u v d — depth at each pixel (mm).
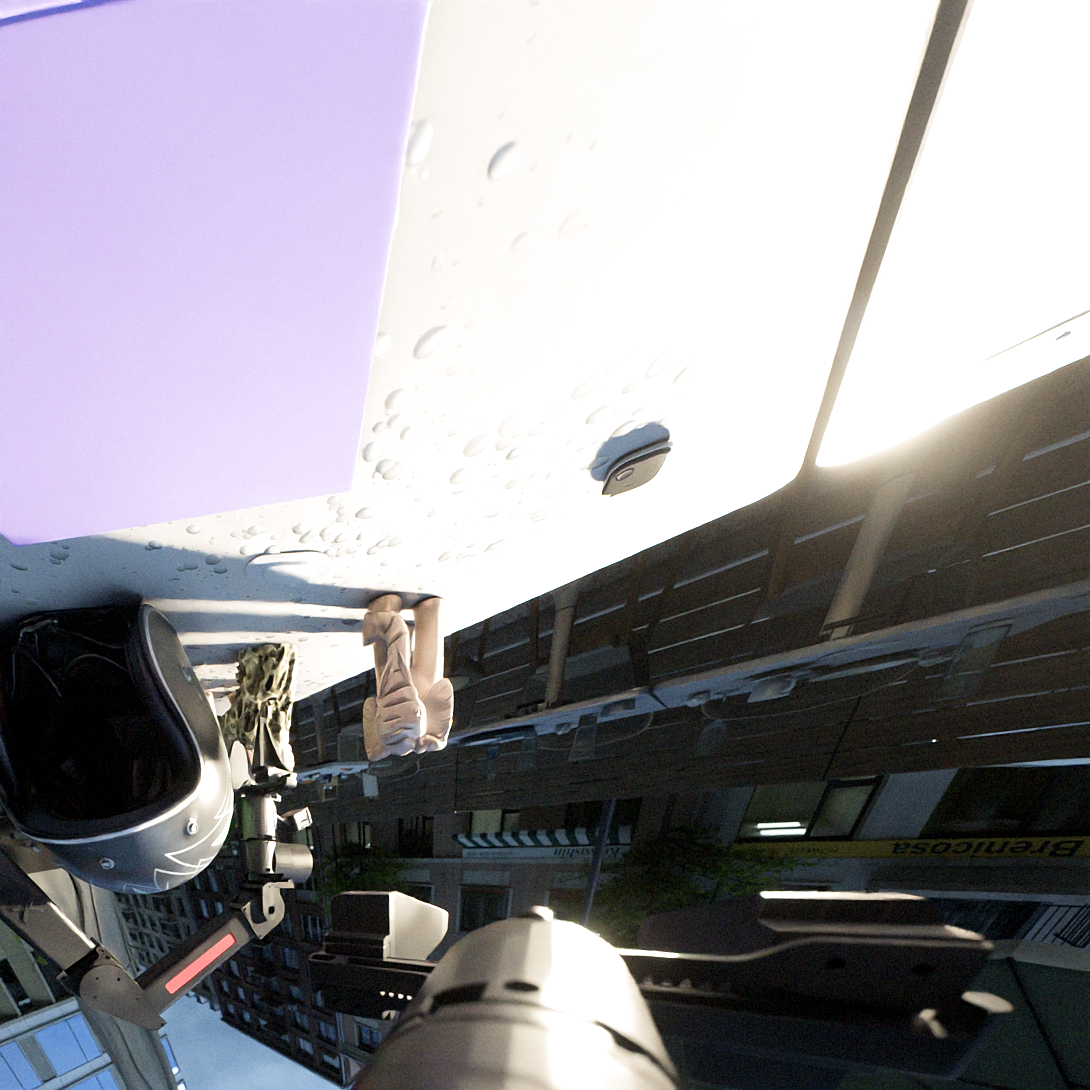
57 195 110
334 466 212
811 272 163
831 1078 101
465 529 297
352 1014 165
